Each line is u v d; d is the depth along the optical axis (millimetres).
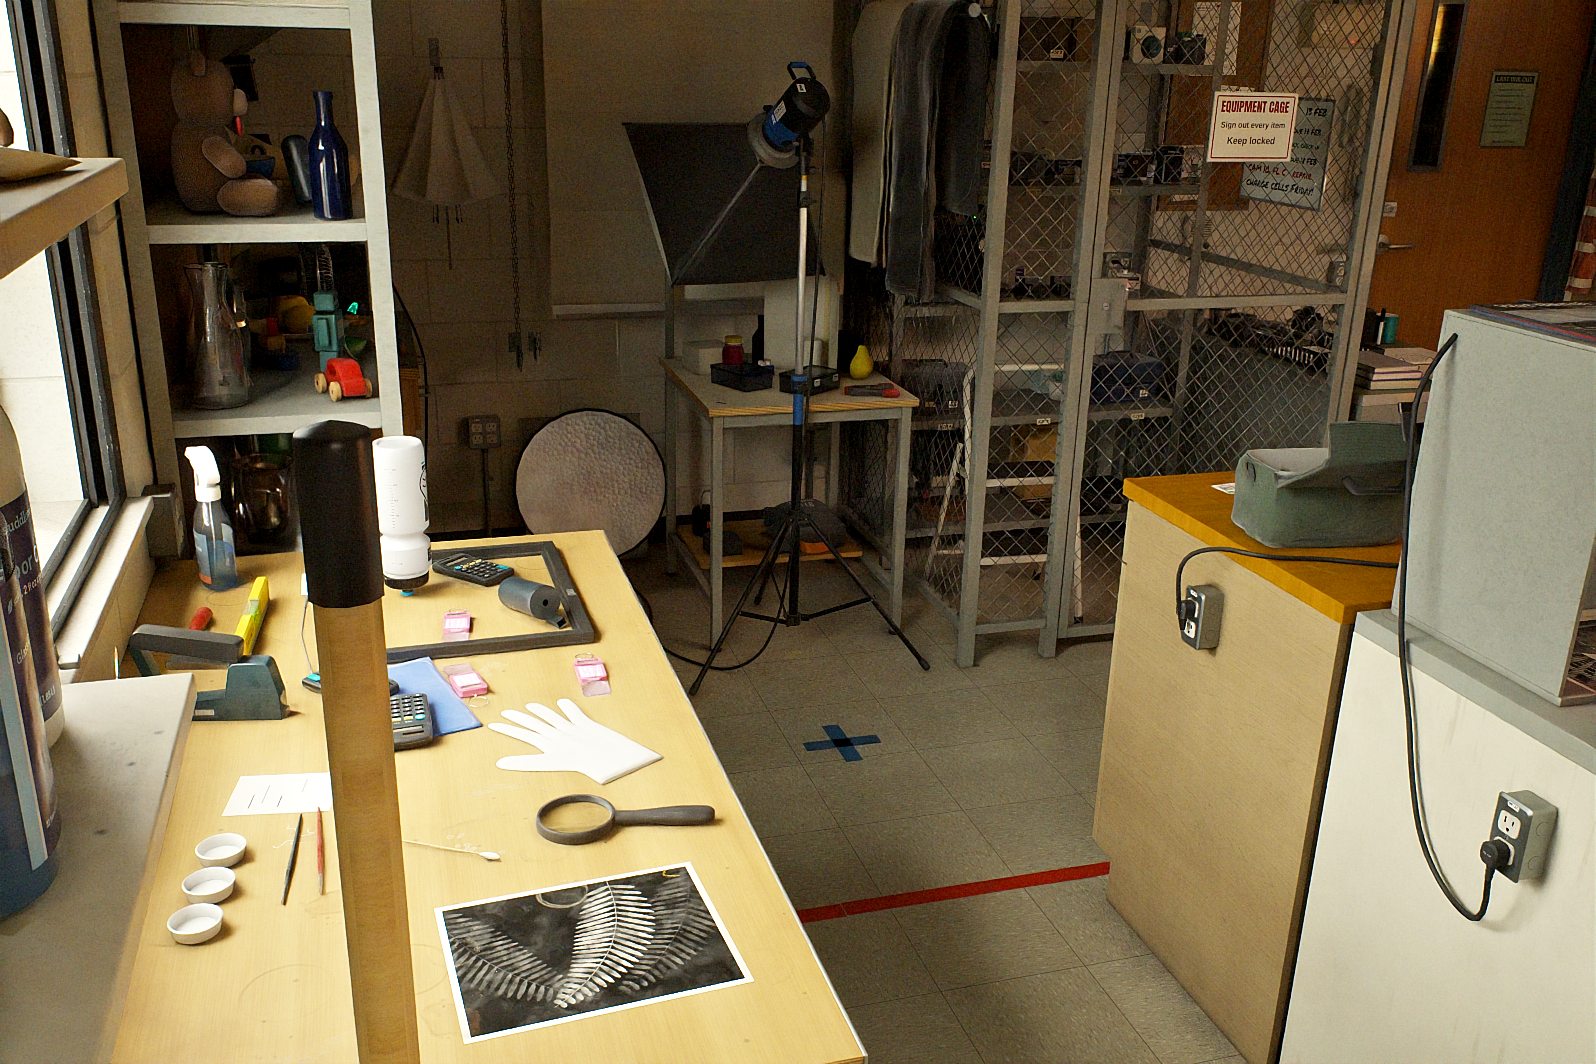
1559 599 1796
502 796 1530
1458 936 1952
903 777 3418
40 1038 532
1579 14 5448
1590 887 1725
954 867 3047
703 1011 1198
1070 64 4372
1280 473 2313
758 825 3191
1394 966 2086
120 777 719
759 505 5038
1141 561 2698
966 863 3063
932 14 3604
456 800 1519
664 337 4730
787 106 3536
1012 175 4509
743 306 4604
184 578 2114
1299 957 2311
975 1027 2550
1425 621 2034
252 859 1401
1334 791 2190
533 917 1320
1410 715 1994
